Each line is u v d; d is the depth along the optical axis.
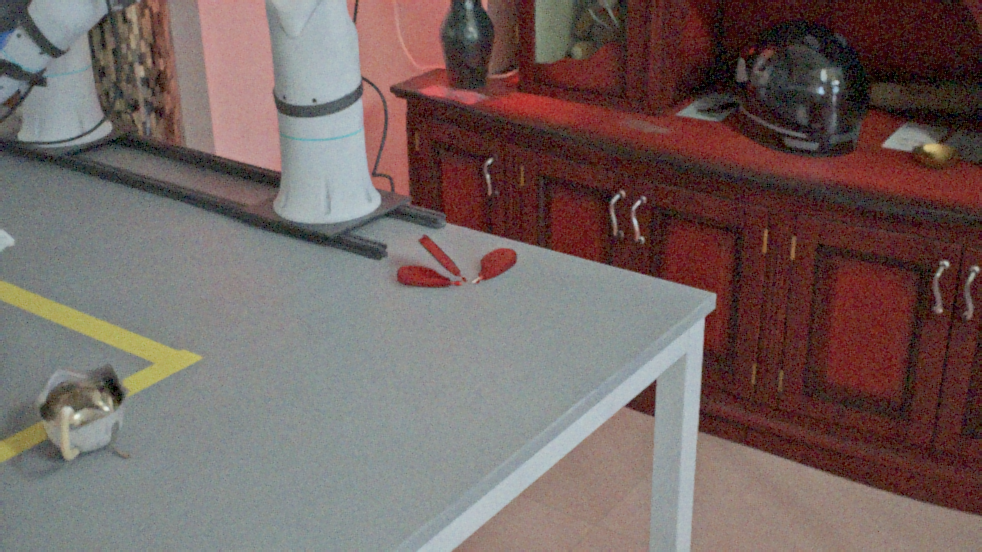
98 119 2.147
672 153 2.659
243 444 1.266
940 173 2.515
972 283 2.361
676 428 1.627
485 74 3.151
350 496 1.177
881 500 2.586
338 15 1.662
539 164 2.909
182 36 3.485
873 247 2.440
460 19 3.066
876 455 2.587
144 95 3.277
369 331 1.497
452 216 3.203
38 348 1.470
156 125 3.325
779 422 2.710
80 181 2.012
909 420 2.535
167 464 1.234
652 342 1.458
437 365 1.415
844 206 2.429
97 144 2.124
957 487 2.525
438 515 1.148
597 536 2.489
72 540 1.121
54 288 1.628
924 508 2.558
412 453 1.245
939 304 2.374
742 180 2.527
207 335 1.494
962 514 2.536
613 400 1.423
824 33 2.603
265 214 1.790
